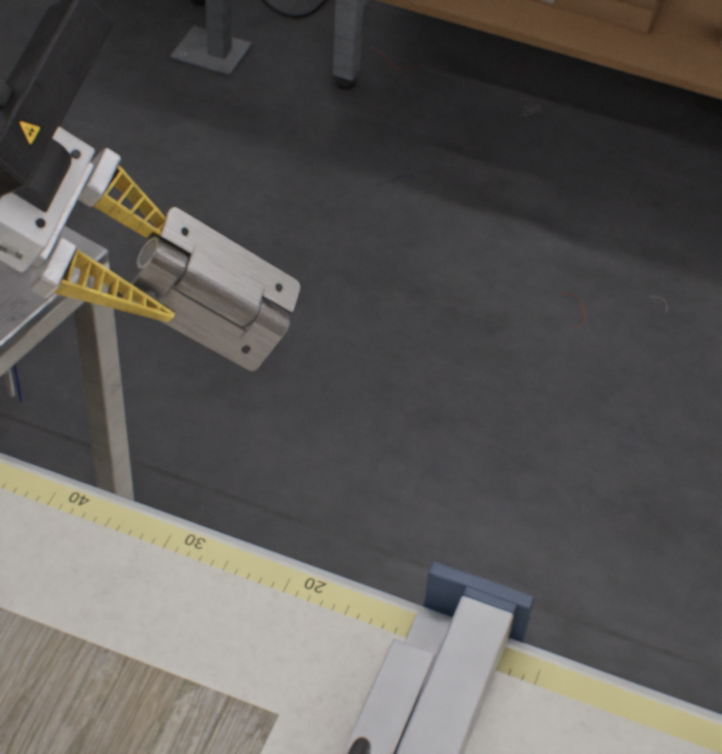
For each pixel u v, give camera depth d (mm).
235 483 2349
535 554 2298
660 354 2555
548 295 2624
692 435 2453
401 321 2570
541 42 2736
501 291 2624
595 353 2549
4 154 795
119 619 1186
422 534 2309
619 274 2663
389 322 2568
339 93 2918
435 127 2873
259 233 2680
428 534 2310
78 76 842
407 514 2330
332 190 2755
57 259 896
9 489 1254
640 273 2667
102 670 1156
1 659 1158
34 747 1115
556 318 2593
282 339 2533
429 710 1107
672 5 2811
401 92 2929
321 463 2381
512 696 1162
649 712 1159
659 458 2421
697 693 2168
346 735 1135
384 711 1111
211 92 2901
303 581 1215
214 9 2871
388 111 2894
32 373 2461
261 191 2744
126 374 2470
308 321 2560
